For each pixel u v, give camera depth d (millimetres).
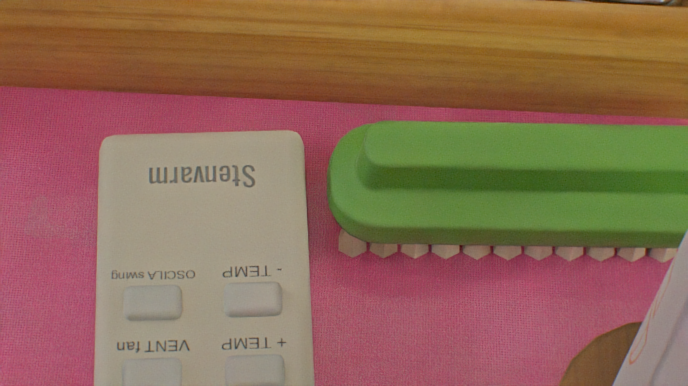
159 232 435
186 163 444
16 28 452
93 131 472
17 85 476
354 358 442
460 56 455
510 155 428
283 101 478
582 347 445
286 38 452
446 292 452
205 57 461
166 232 435
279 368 416
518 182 435
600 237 440
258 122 475
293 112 477
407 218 437
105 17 447
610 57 453
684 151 430
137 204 438
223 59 461
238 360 416
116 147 446
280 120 475
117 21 448
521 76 462
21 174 465
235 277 429
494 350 444
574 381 426
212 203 439
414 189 439
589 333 447
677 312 325
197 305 425
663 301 343
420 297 451
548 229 438
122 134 472
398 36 449
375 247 454
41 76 472
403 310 449
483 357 443
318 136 473
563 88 467
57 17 447
